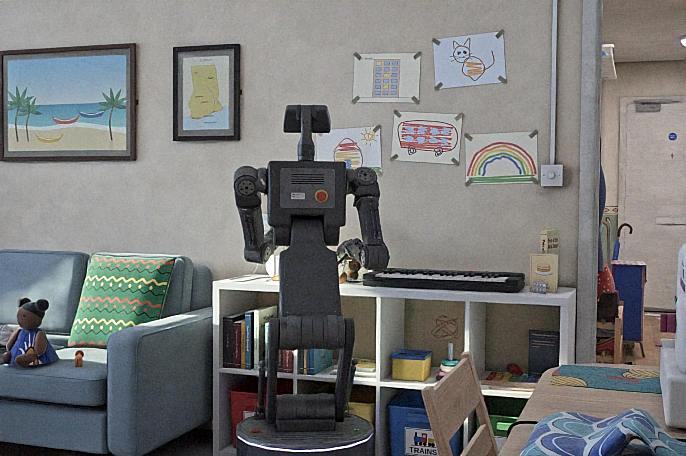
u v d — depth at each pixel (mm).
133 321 3603
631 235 8238
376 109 3718
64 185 4257
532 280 3288
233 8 3921
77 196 4234
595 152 3427
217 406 3589
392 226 3714
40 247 4318
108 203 4177
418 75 3649
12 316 4022
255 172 3161
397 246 3710
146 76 4082
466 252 3613
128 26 4104
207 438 3884
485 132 3568
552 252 3372
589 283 3445
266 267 3755
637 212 8212
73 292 3951
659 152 8127
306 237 3081
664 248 8145
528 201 3521
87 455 3616
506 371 3577
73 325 3735
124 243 4156
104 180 4180
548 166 3456
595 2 3396
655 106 8080
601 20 3442
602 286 4883
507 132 3539
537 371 3435
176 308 3766
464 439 3255
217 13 3948
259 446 3004
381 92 3705
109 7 4134
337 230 3124
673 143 8084
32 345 3339
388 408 3482
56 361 3418
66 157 4221
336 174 3104
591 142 3421
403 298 3668
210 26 3962
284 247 3883
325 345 2882
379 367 3354
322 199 3091
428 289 3353
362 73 3729
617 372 1796
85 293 3750
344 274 3518
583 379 1725
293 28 3829
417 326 3695
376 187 3172
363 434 3089
